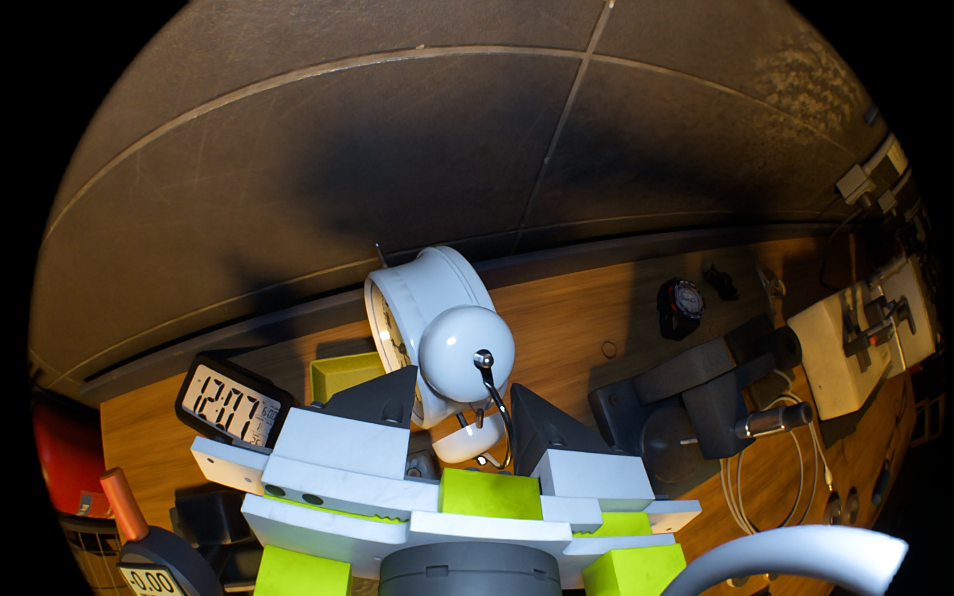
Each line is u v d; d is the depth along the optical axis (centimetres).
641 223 41.2
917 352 39.6
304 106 15.4
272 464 9.4
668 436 35.3
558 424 15.6
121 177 11.7
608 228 40.3
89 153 7.7
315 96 15.1
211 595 10.5
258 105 13.9
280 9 9.1
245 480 10.6
